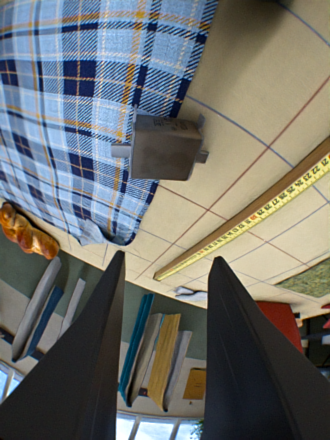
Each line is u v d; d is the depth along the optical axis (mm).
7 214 328
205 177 178
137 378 1143
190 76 106
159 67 106
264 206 162
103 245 373
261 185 165
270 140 128
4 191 328
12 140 195
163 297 2026
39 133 178
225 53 88
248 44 78
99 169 204
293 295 349
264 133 125
